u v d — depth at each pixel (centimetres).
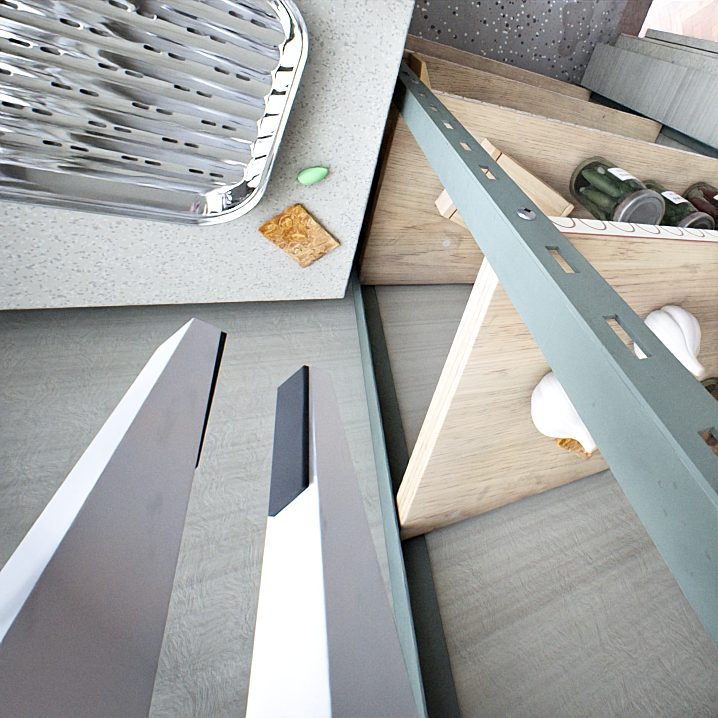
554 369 16.9
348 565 7.8
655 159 71.2
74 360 36.8
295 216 42.7
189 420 7.4
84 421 32.9
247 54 34.6
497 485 34.3
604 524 39.0
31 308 36.7
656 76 122.9
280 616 7.2
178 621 25.2
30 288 35.9
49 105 30.8
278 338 45.8
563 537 36.7
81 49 30.2
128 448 6.3
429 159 34.6
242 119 36.8
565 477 39.6
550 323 17.6
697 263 31.8
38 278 35.8
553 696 27.5
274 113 36.4
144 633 5.0
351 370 45.2
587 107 101.6
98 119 32.3
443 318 57.5
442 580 31.2
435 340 53.3
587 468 40.9
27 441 30.6
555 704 27.2
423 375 47.7
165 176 36.4
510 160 53.5
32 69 29.5
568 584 33.6
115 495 5.8
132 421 6.7
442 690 25.8
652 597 34.8
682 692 29.9
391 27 38.8
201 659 24.2
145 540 5.7
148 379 7.8
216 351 9.0
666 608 34.4
